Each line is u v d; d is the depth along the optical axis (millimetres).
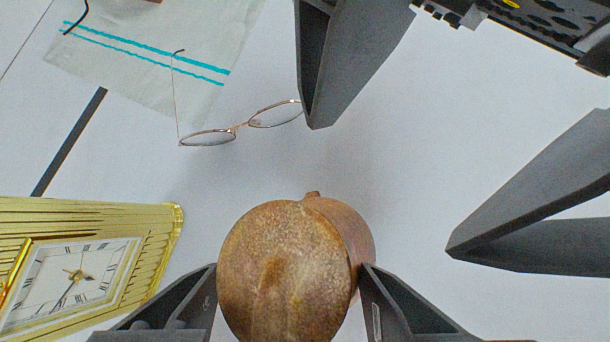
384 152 195
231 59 262
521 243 62
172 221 224
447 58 197
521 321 149
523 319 149
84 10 368
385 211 185
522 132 171
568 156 53
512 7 62
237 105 247
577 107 165
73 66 343
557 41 63
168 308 93
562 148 60
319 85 76
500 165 170
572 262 51
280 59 244
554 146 66
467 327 156
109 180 275
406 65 206
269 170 220
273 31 255
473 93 186
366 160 197
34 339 148
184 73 277
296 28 80
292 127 223
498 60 186
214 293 105
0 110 374
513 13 64
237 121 243
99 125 301
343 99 92
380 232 183
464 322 157
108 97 308
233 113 246
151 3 324
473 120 181
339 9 58
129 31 324
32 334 146
